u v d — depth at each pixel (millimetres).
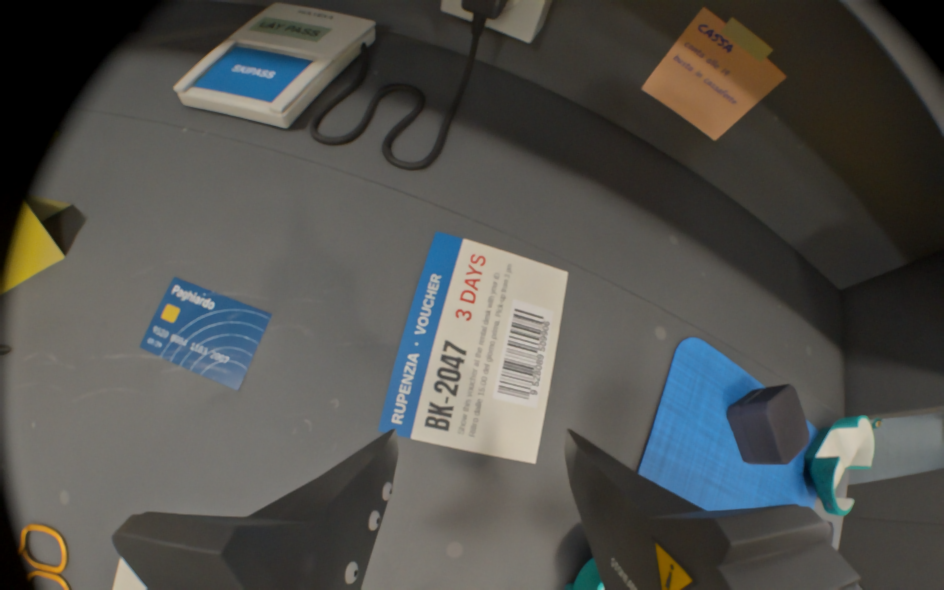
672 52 223
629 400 257
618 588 86
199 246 185
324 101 227
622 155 305
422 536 200
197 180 189
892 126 184
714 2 170
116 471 148
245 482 175
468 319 230
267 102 193
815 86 194
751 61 202
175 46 189
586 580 196
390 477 110
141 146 175
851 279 371
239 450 177
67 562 122
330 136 224
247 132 204
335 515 75
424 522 202
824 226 322
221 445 174
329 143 220
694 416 271
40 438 128
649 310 278
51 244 134
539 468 229
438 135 245
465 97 265
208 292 183
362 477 90
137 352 163
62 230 147
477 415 222
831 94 193
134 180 171
